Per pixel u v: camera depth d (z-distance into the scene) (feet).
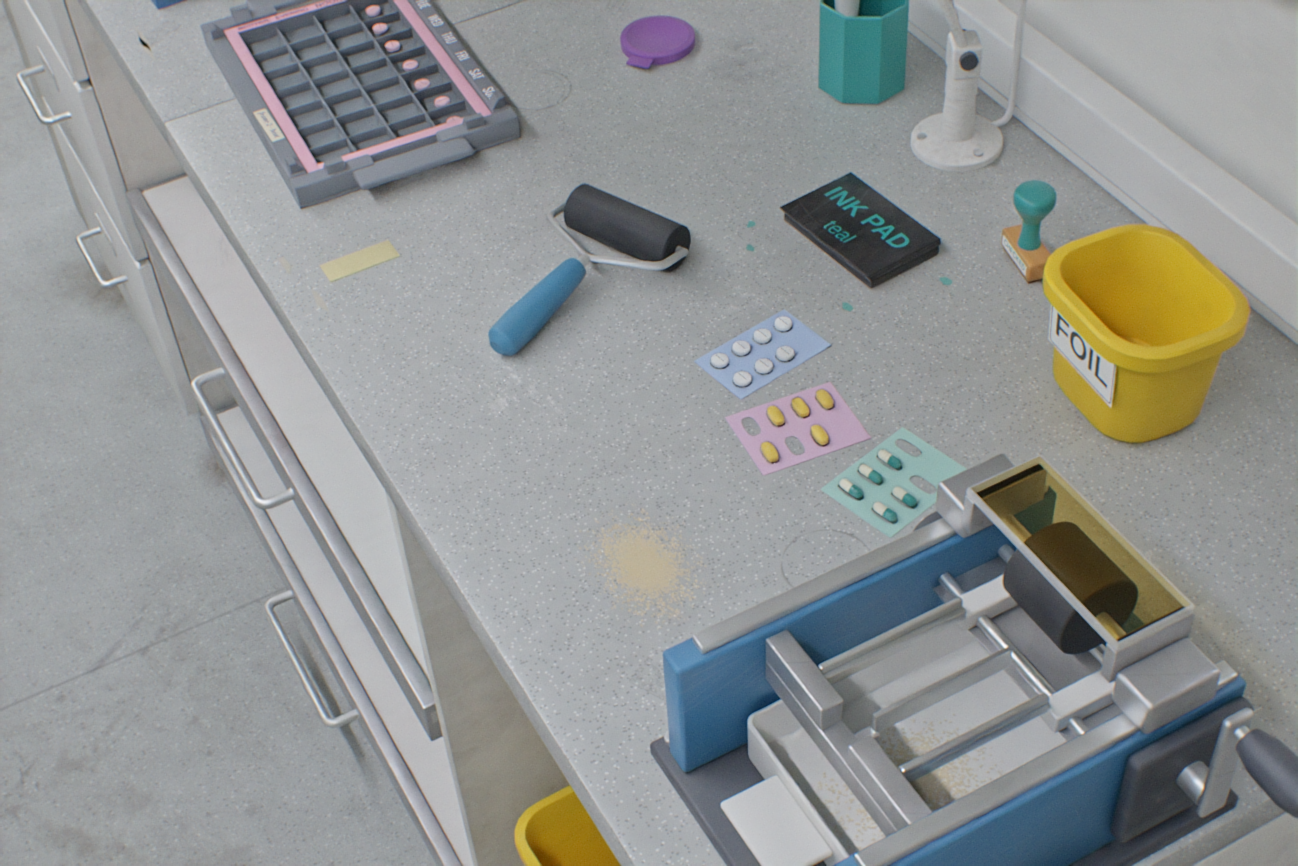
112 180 7.254
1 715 7.534
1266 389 4.151
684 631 3.758
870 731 3.222
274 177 4.938
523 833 5.446
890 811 3.058
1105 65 4.718
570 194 4.615
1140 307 4.184
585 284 4.549
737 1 5.417
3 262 9.644
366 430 4.229
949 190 4.728
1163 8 4.423
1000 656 3.269
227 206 4.860
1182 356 3.785
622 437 4.164
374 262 4.655
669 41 5.241
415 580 4.794
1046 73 4.720
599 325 4.438
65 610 7.915
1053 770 3.019
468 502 4.049
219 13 5.539
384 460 4.157
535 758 5.601
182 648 7.728
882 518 3.944
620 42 5.265
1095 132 4.623
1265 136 4.275
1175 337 4.130
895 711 3.207
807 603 3.314
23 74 7.802
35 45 7.773
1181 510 3.910
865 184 4.680
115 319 9.264
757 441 4.127
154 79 5.307
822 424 4.153
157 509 8.309
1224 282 3.920
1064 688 3.232
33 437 8.690
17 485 8.470
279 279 4.633
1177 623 3.054
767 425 4.161
